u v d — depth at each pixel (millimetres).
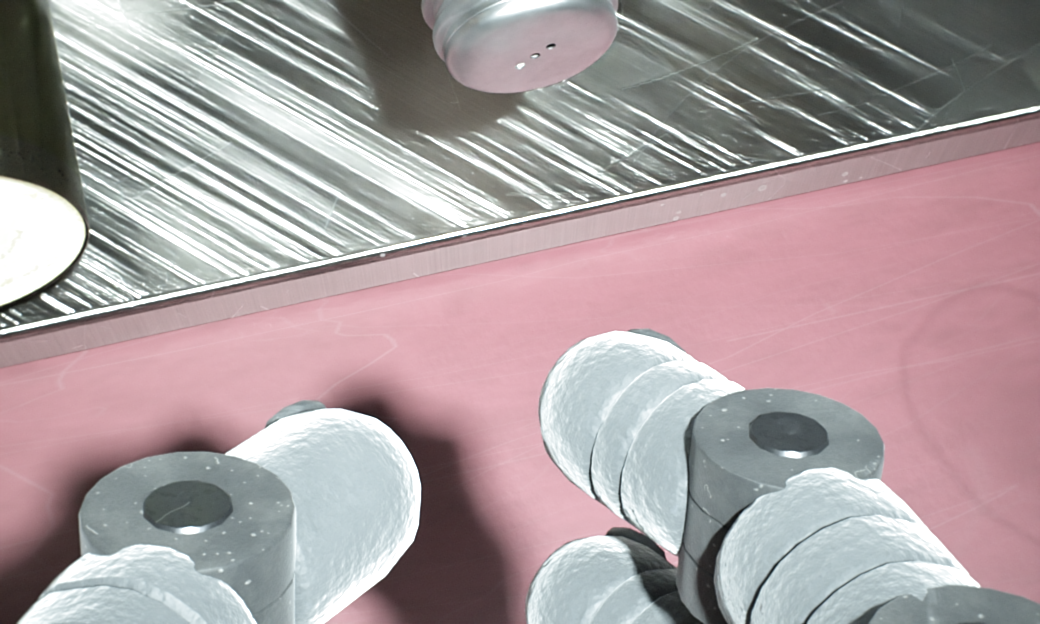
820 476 214
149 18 541
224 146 528
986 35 544
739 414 226
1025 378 533
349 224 520
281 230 519
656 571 251
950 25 545
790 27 544
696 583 225
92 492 229
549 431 240
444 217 521
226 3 543
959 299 541
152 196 522
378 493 242
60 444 522
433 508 517
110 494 229
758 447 220
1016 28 545
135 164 525
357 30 541
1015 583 513
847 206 551
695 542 224
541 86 431
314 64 537
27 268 464
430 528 515
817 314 539
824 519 208
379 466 244
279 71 536
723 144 530
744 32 543
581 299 539
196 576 217
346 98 533
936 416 529
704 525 221
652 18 544
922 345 536
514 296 539
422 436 524
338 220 520
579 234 535
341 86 535
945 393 532
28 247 454
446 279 541
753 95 536
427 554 513
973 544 517
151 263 515
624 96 535
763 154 530
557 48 416
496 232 523
